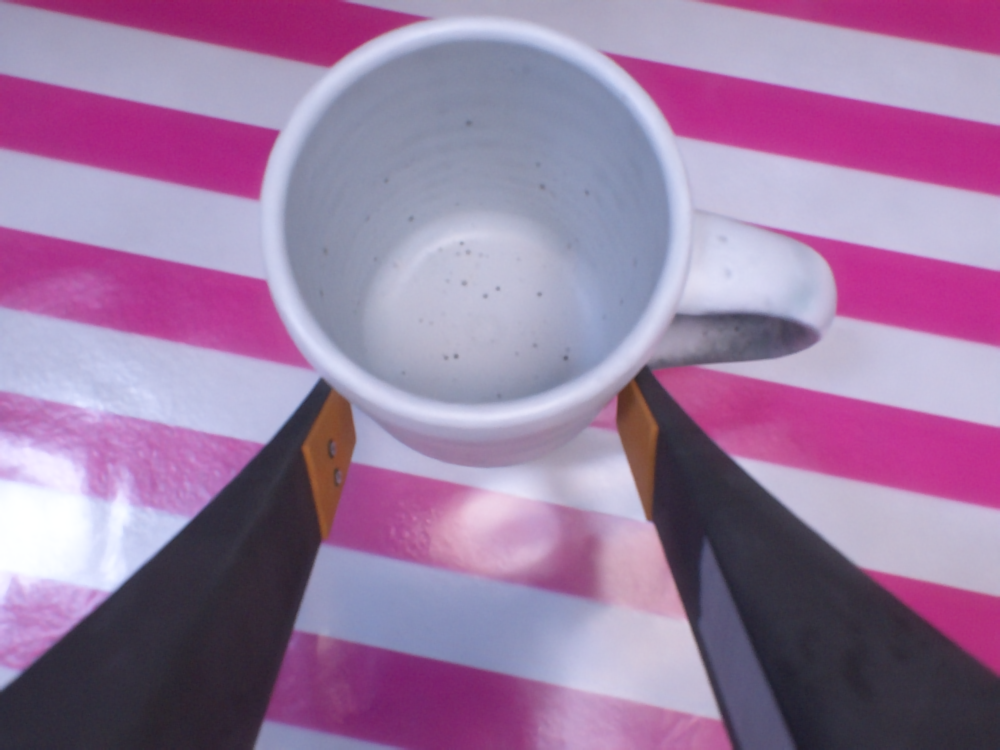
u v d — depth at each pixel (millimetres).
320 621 196
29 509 200
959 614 199
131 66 224
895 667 63
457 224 206
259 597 89
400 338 202
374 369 197
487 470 204
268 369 208
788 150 223
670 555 107
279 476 102
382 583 198
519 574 199
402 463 204
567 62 120
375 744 191
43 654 71
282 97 223
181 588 79
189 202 217
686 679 195
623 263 165
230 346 209
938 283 216
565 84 128
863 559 201
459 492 203
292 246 119
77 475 202
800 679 64
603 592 199
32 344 208
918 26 231
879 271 216
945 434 208
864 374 211
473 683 194
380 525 201
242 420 206
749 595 75
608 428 207
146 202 217
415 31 118
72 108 221
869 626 68
